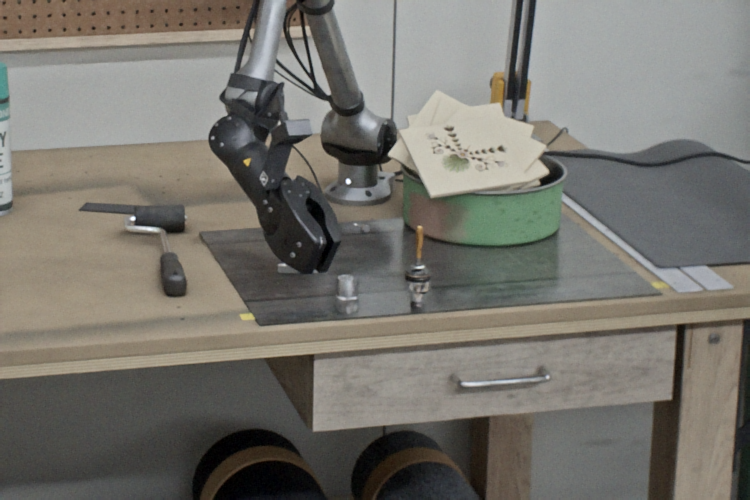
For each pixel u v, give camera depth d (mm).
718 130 3721
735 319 2805
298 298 2712
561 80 3624
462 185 2893
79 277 2800
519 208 2910
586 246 2928
